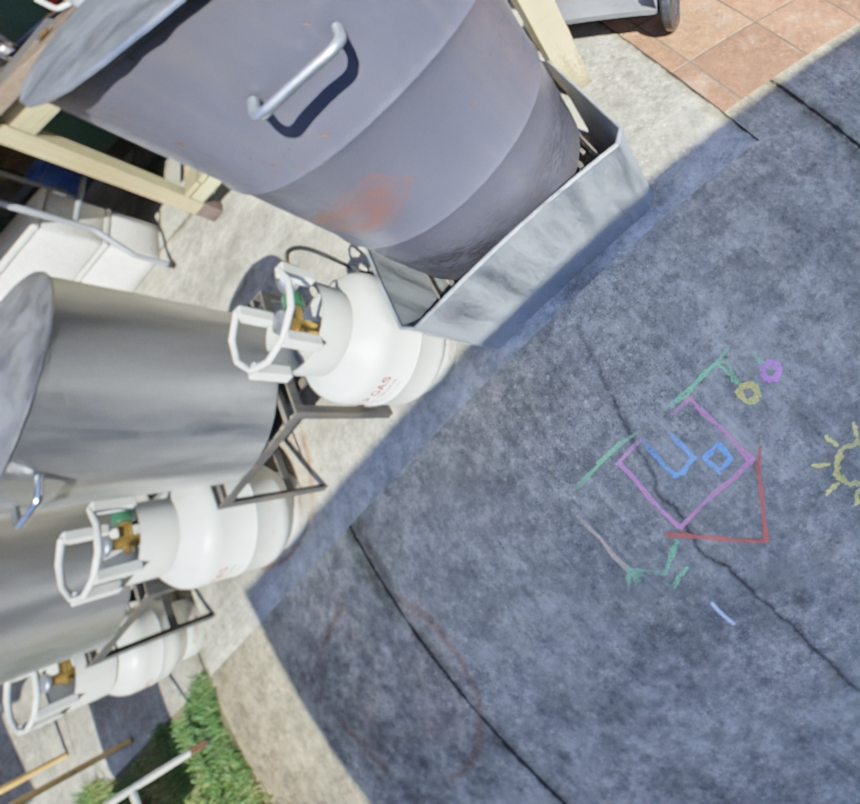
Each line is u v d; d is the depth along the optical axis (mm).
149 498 666
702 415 878
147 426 319
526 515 788
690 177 1061
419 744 556
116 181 657
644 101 1144
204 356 429
